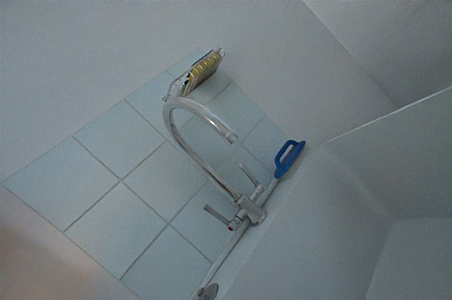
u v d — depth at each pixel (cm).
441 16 86.7
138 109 64.2
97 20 67.5
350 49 111.1
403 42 97.8
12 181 49.7
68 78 60.2
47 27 61.6
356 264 62.9
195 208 63.0
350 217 67.1
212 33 82.7
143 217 57.5
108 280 52.1
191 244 60.5
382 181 65.7
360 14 99.8
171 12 78.3
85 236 51.9
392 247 65.8
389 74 108.6
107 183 56.4
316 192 65.6
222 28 85.2
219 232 63.8
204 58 65.6
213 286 54.0
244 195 62.6
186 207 62.2
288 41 97.4
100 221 53.8
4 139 51.8
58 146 54.5
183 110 69.4
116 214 55.4
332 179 69.1
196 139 68.5
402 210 67.7
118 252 53.5
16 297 46.0
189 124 68.9
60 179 53.0
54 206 51.2
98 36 66.3
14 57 56.9
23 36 58.9
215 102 74.5
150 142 63.1
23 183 50.3
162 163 62.8
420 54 97.3
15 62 56.7
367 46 106.2
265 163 75.6
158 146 63.7
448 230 58.2
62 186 52.8
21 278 46.9
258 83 84.7
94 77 62.8
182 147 60.1
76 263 50.7
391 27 96.8
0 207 48.6
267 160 76.2
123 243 54.4
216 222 64.2
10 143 52.0
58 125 56.5
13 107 54.0
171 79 70.6
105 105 61.9
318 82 97.8
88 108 60.1
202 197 64.6
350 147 65.3
